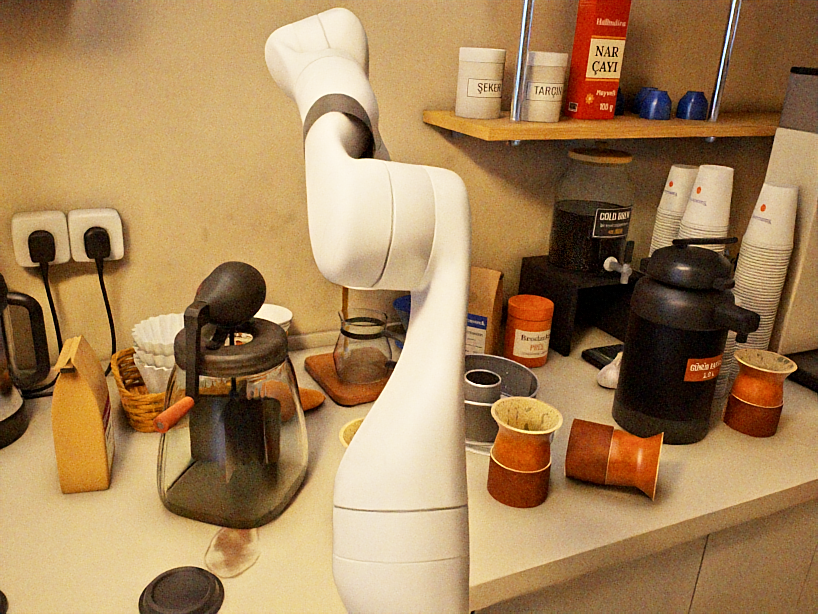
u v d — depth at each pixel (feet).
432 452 1.509
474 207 5.091
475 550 3.061
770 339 4.925
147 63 3.879
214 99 4.089
